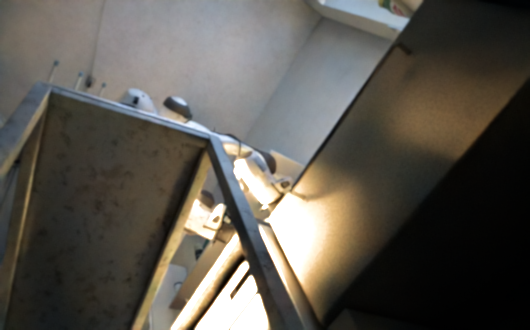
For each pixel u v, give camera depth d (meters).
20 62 2.041
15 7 1.902
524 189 0.680
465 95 0.620
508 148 0.606
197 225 1.283
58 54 2.075
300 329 0.407
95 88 2.229
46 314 0.963
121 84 2.261
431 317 0.839
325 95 2.040
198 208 1.304
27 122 0.531
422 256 0.698
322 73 2.144
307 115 2.121
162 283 2.476
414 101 0.709
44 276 0.898
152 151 0.806
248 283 0.968
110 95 2.276
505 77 0.571
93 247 0.894
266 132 2.466
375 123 0.778
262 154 1.324
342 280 0.704
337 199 0.794
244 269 1.007
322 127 1.959
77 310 0.986
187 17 2.168
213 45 2.296
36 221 0.814
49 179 0.772
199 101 2.462
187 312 1.117
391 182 0.688
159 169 0.834
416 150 0.665
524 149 0.619
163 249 0.939
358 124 0.821
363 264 0.676
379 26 1.626
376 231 0.677
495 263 0.793
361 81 1.820
